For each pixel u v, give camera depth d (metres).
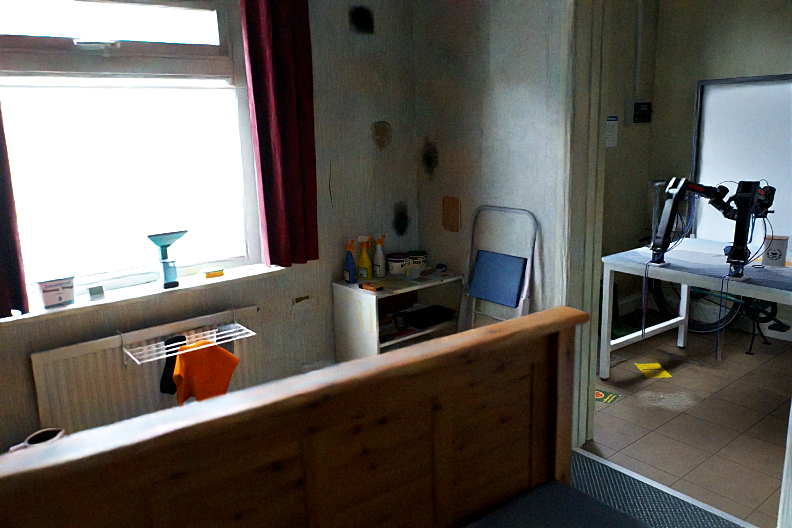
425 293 3.462
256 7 2.616
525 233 2.889
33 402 2.398
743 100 3.672
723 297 4.212
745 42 4.205
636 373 3.818
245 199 2.955
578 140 2.633
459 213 3.205
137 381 2.545
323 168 3.043
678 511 2.484
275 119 2.682
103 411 2.483
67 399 2.388
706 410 3.317
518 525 1.520
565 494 1.633
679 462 2.832
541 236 2.820
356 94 3.096
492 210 3.026
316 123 2.981
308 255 2.944
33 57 2.339
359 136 3.145
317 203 3.052
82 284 2.570
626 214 4.777
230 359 2.565
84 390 2.422
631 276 4.958
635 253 3.649
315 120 2.975
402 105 3.284
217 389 2.596
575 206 2.690
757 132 3.636
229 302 2.842
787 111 3.492
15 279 2.233
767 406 3.340
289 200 2.841
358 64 3.077
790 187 3.539
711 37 4.368
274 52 2.734
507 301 2.920
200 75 2.743
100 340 2.430
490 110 2.934
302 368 3.140
